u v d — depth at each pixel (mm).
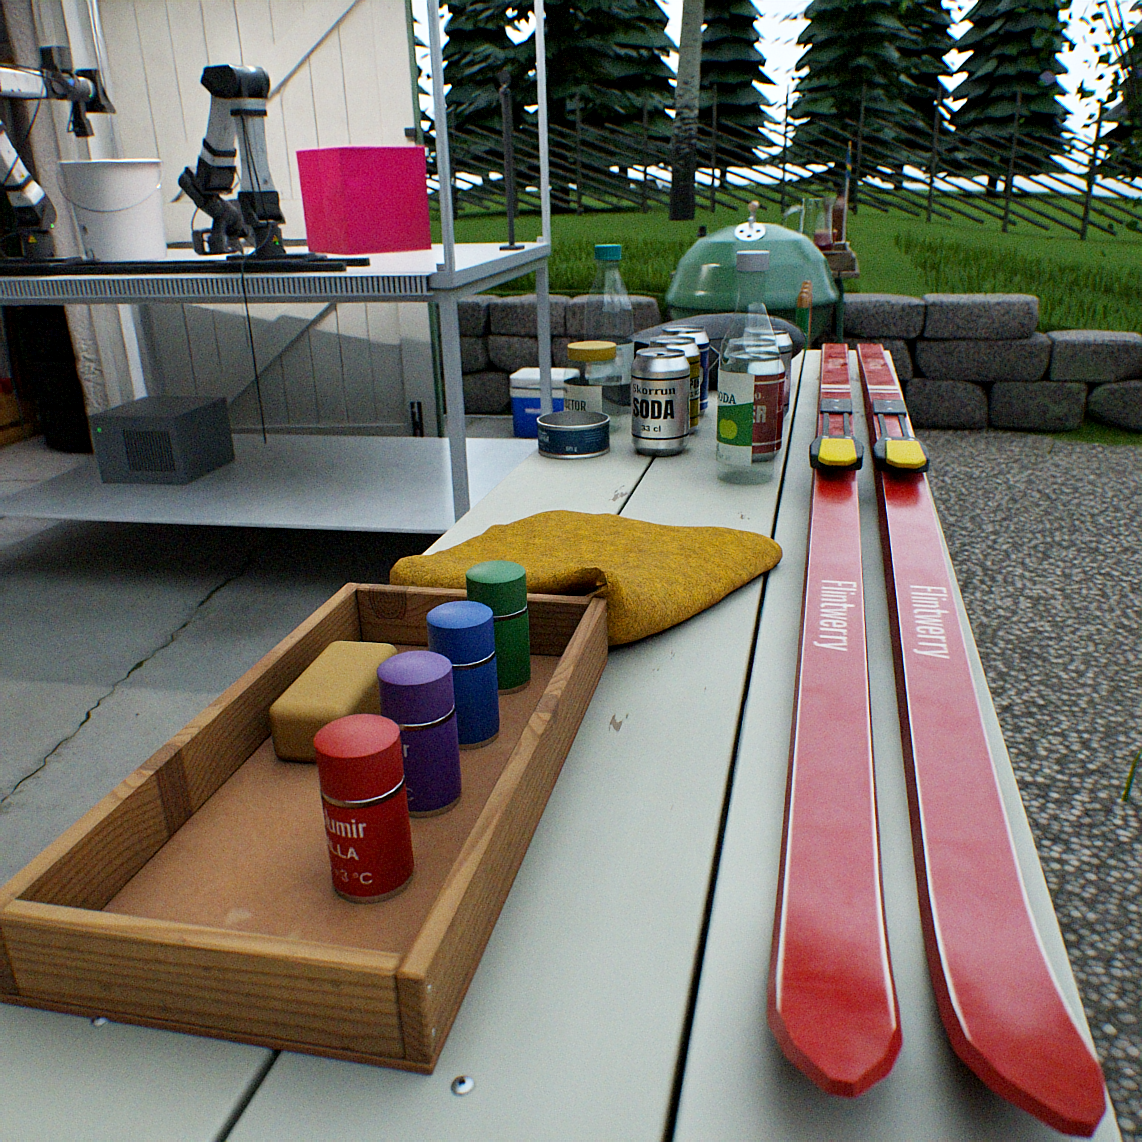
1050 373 4128
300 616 2609
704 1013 386
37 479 3935
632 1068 363
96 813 443
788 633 702
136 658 2400
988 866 446
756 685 632
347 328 3584
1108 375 4074
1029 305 4058
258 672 567
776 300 2685
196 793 510
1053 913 433
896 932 424
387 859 438
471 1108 349
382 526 2547
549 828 499
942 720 557
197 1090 360
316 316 3555
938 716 561
